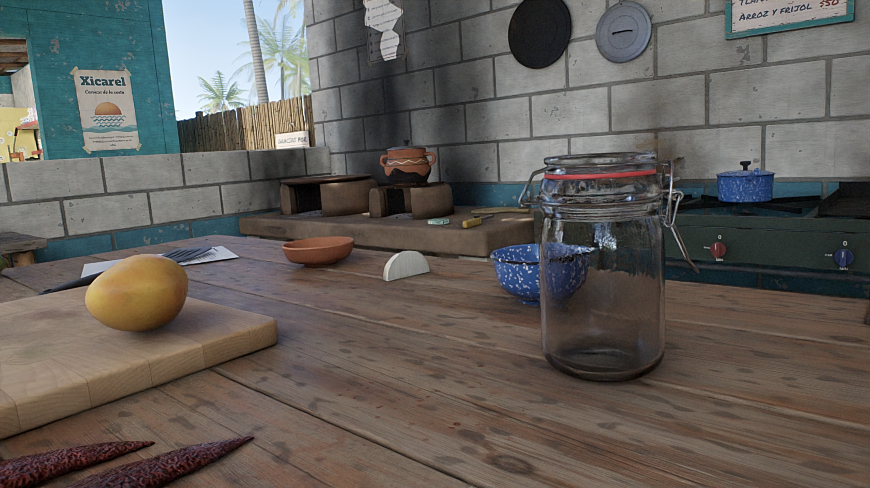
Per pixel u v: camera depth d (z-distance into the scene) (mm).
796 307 502
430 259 842
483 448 302
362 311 585
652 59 2272
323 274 784
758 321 472
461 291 641
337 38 3507
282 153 3457
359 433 330
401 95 3218
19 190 2456
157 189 2915
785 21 1935
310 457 302
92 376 379
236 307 633
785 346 414
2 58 6842
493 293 624
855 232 1426
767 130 2040
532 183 2748
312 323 553
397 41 3173
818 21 1867
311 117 4161
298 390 393
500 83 2770
